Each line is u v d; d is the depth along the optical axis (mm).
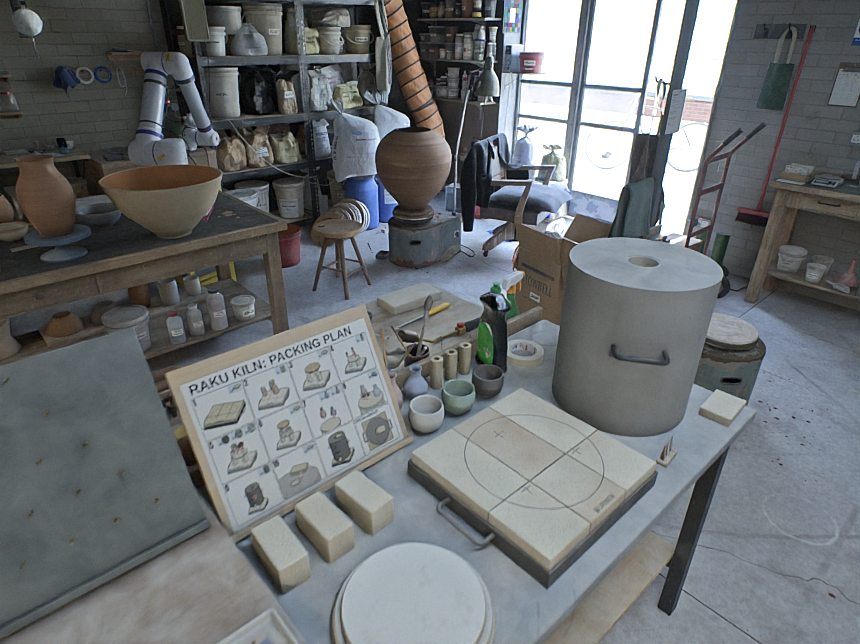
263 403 1111
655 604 1818
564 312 1373
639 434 1334
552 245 3025
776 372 3083
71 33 3885
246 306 3090
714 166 4202
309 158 4951
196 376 1041
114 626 818
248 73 4546
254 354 1112
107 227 2814
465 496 1083
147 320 2798
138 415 935
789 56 3615
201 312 3230
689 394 1360
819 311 3775
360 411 1240
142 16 4131
